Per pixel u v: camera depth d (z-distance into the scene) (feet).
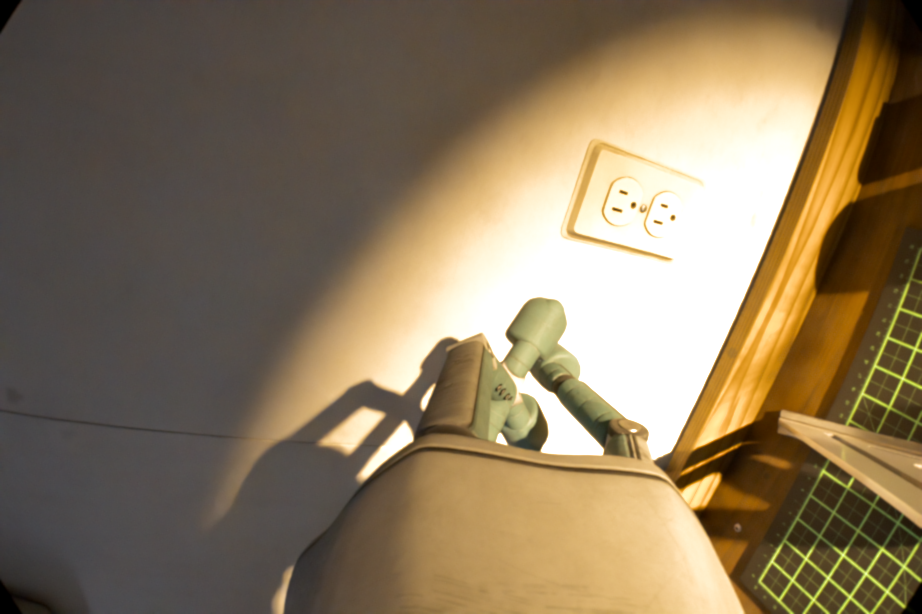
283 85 0.788
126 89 0.713
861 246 1.198
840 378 1.208
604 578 0.183
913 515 0.527
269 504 1.105
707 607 0.184
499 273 1.053
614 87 0.967
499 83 0.896
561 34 0.893
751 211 1.209
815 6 1.032
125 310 0.844
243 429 1.011
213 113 0.770
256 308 0.921
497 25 0.853
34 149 0.696
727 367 1.331
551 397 1.240
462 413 0.309
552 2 0.864
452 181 0.942
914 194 1.063
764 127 1.120
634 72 0.966
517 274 1.068
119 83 0.706
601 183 1.020
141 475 0.977
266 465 1.062
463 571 0.181
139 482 0.982
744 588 1.352
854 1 1.031
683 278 1.222
